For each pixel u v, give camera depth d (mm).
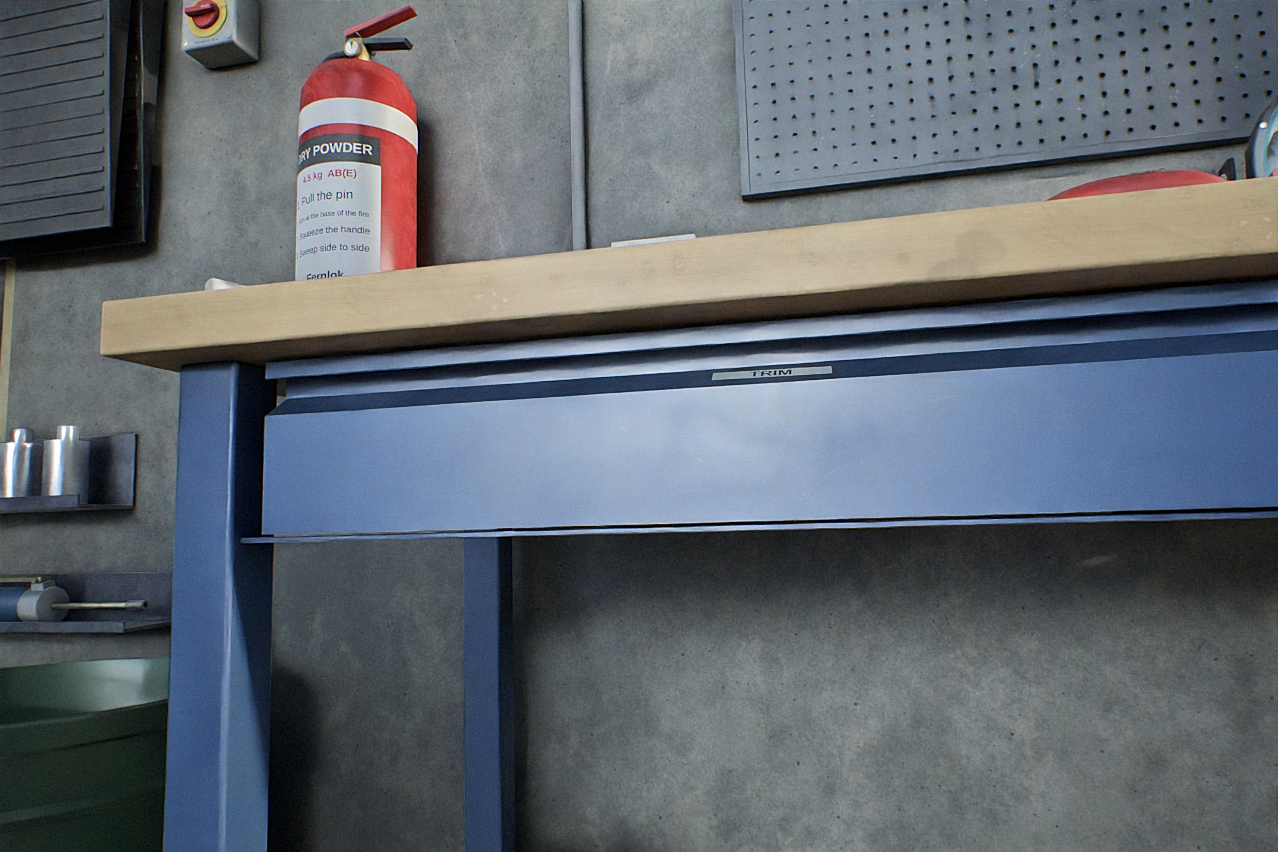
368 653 1198
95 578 1315
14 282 1445
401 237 1128
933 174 1066
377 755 1179
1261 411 452
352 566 1219
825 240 473
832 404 506
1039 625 998
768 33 1133
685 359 555
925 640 1025
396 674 1185
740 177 1143
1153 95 1010
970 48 1067
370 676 1194
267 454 595
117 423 1344
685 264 490
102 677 1192
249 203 1328
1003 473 479
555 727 1123
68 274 1399
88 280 1388
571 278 506
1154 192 435
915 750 1015
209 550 592
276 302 554
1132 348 482
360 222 1089
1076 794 970
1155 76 1012
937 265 457
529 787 1122
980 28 1067
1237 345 466
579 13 1205
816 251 473
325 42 1327
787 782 1046
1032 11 1054
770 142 1116
